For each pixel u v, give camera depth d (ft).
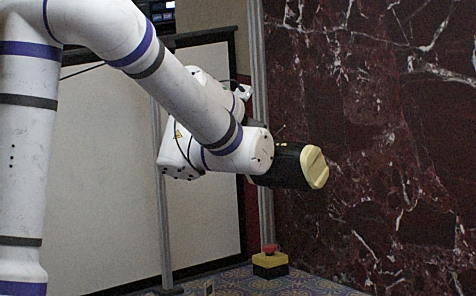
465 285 9.740
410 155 9.984
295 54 10.936
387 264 10.439
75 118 11.156
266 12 11.163
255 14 11.161
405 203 10.130
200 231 12.074
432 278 10.027
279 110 11.260
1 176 7.689
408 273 10.248
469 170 9.490
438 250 9.915
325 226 11.017
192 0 12.676
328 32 10.529
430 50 9.601
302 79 10.918
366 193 10.496
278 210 11.535
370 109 10.273
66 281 11.340
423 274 10.105
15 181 7.684
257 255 11.303
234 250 12.330
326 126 10.766
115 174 11.464
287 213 11.432
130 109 11.454
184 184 11.896
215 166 9.148
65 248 11.286
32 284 7.672
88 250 11.421
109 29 7.592
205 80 9.328
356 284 10.812
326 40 10.568
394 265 10.370
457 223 9.692
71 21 7.573
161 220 10.846
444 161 9.688
